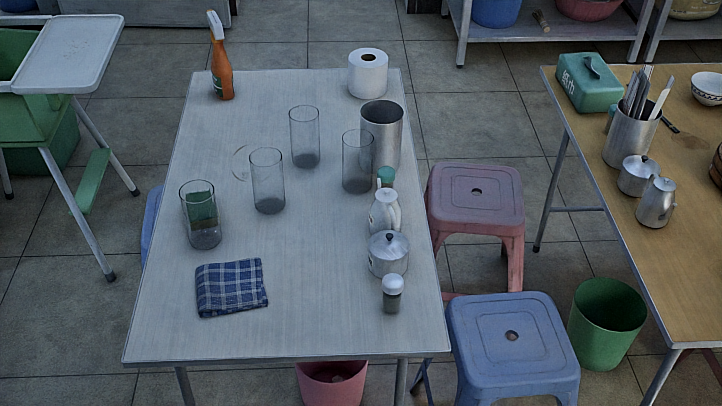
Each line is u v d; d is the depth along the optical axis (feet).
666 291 4.518
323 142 5.674
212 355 4.091
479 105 10.320
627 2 11.793
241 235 4.849
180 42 11.607
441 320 4.311
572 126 5.896
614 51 11.593
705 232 4.940
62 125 8.886
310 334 4.216
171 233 4.854
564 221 8.447
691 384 6.732
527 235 8.254
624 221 5.014
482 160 9.326
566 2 10.978
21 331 7.090
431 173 6.817
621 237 4.890
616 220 5.021
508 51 11.541
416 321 4.303
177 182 5.268
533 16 11.173
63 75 6.214
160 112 10.062
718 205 5.161
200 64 11.085
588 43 11.785
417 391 6.629
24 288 7.522
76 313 7.275
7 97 6.178
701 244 4.849
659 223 4.922
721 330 4.285
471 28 10.960
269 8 12.588
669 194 4.791
